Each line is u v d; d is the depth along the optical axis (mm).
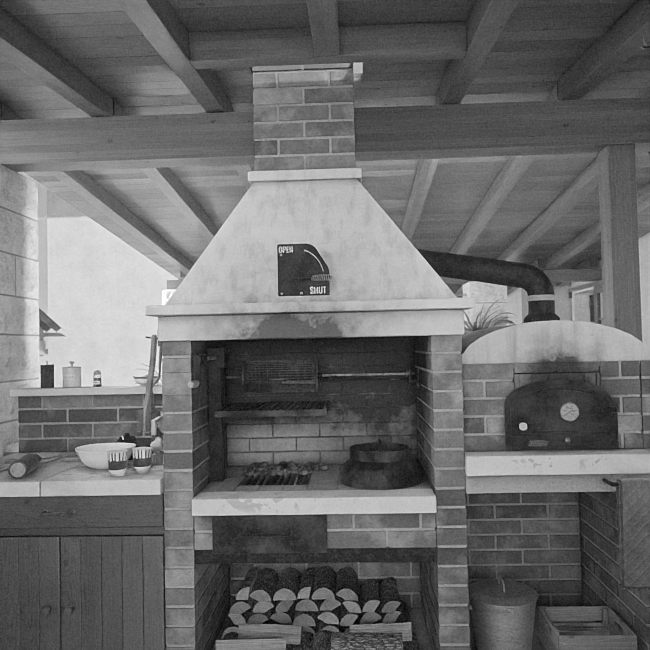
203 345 2699
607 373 2510
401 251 2596
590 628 2666
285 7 2404
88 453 2605
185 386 2489
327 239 2633
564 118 3256
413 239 6580
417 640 2753
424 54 2599
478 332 2898
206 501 2441
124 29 2564
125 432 3167
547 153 3381
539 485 2427
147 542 2479
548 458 2394
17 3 2316
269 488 2608
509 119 3267
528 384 2511
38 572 2491
